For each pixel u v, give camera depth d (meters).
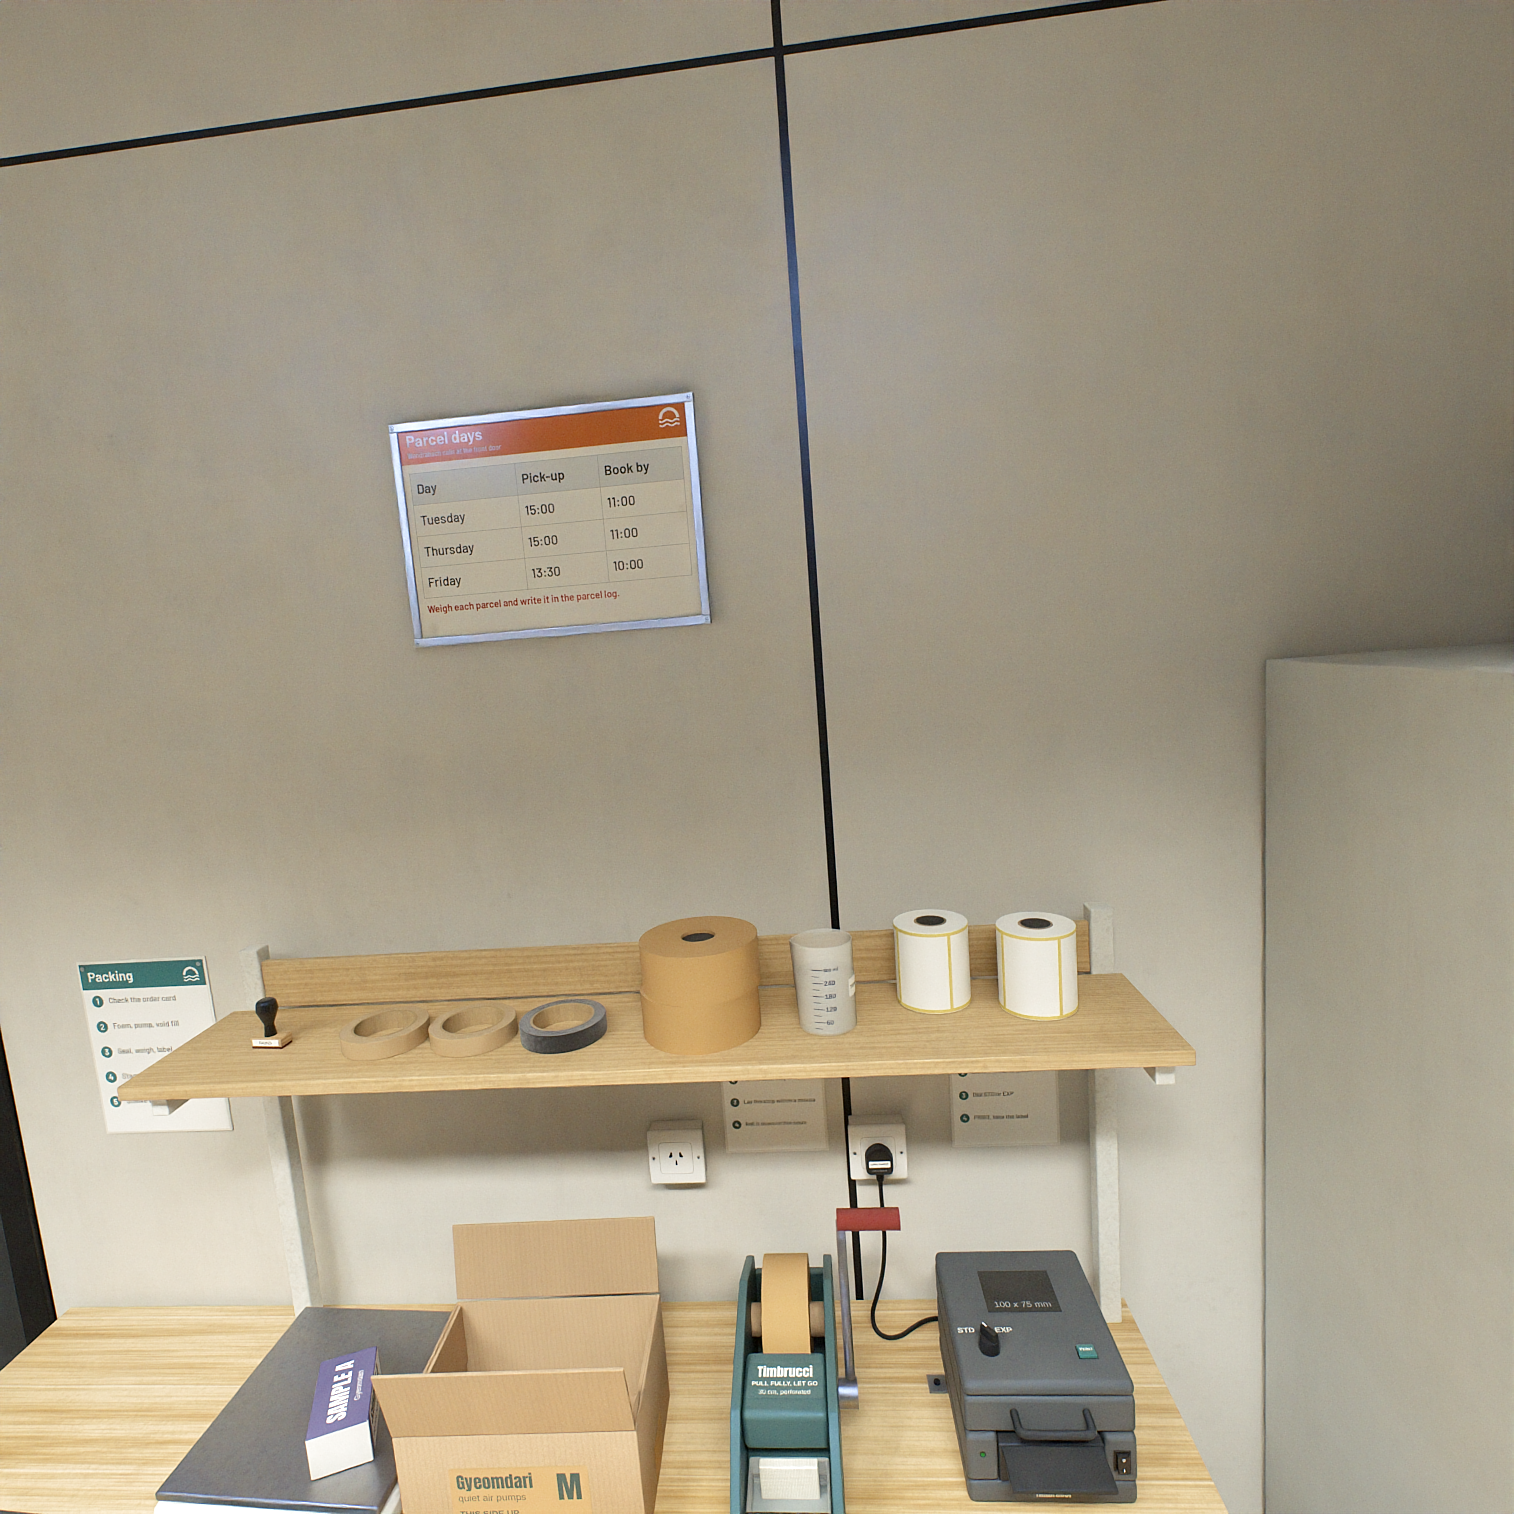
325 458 1.209
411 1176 1.348
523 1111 1.317
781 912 1.242
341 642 1.243
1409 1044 0.897
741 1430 0.972
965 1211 1.279
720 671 1.203
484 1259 1.151
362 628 1.237
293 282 1.181
